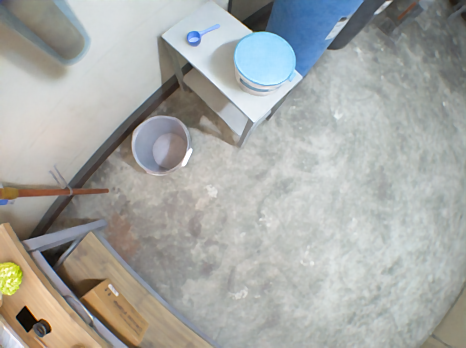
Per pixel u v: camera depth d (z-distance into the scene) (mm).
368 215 1511
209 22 896
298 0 727
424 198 1539
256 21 1492
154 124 1298
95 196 1444
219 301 1441
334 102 1542
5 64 424
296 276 1469
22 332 543
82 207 1435
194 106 1501
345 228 1499
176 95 1500
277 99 888
